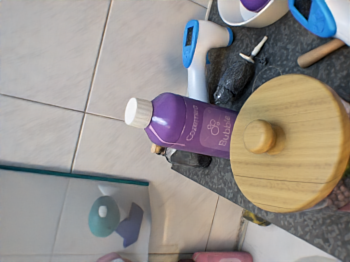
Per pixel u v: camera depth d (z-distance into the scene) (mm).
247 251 736
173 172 642
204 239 705
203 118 368
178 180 650
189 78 526
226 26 562
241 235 755
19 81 486
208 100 532
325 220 337
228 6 523
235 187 464
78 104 533
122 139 579
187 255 689
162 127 351
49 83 506
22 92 490
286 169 238
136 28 562
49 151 521
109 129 565
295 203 227
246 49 503
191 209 676
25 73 488
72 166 544
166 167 632
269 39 463
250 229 742
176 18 596
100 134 558
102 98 551
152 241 641
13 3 467
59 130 524
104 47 540
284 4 424
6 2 463
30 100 498
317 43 390
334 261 582
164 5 581
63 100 520
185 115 355
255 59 480
